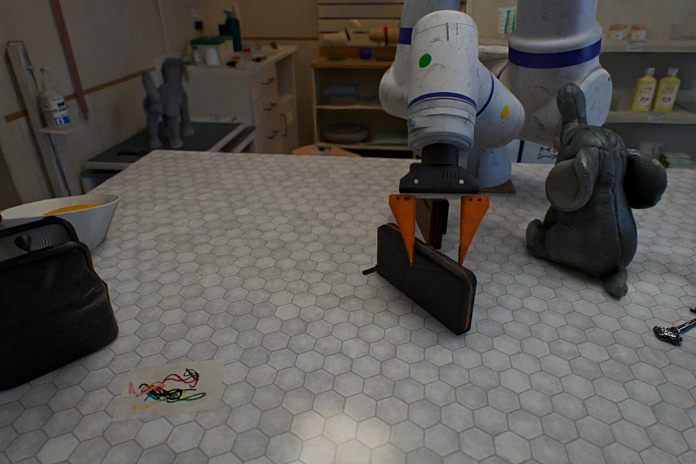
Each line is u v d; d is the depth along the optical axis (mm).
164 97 2041
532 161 2026
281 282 765
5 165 1676
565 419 523
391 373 587
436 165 665
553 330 654
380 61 3558
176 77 2214
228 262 821
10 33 1665
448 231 912
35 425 524
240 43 3122
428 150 671
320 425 520
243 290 747
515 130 809
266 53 3038
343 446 496
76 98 2004
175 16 2774
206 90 2604
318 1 3613
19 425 524
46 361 578
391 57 3728
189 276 784
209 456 487
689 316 678
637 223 932
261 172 1201
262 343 638
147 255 845
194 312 699
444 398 551
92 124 2111
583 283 753
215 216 981
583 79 838
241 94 2587
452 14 677
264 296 732
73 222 777
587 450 489
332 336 648
